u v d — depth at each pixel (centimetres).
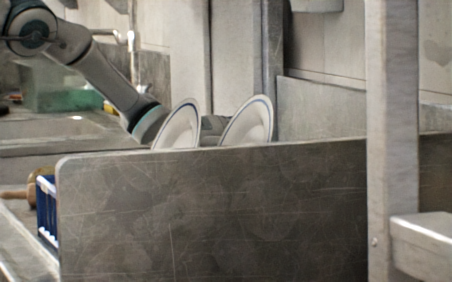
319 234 170.1
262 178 166.7
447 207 175.5
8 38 207.4
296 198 168.5
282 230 168.4
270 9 275.3
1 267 188.5
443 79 216.5
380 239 111.8
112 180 160.5
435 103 211.4
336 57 258.4
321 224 170.0
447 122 205.4
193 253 164.9
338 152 169.6
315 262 170.3
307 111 261.2
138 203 161.9
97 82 223.5
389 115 110.0
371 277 114.0
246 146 165.5
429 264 104.8
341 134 245.6
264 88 278.9
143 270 163.0
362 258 172.4
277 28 276.2
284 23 284.5
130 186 161.3
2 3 208.4
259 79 279.4
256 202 166.8
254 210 166.8
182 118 206.9
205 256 165.4
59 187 158.5
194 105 202.9
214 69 304.0
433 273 104.2
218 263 166.1
